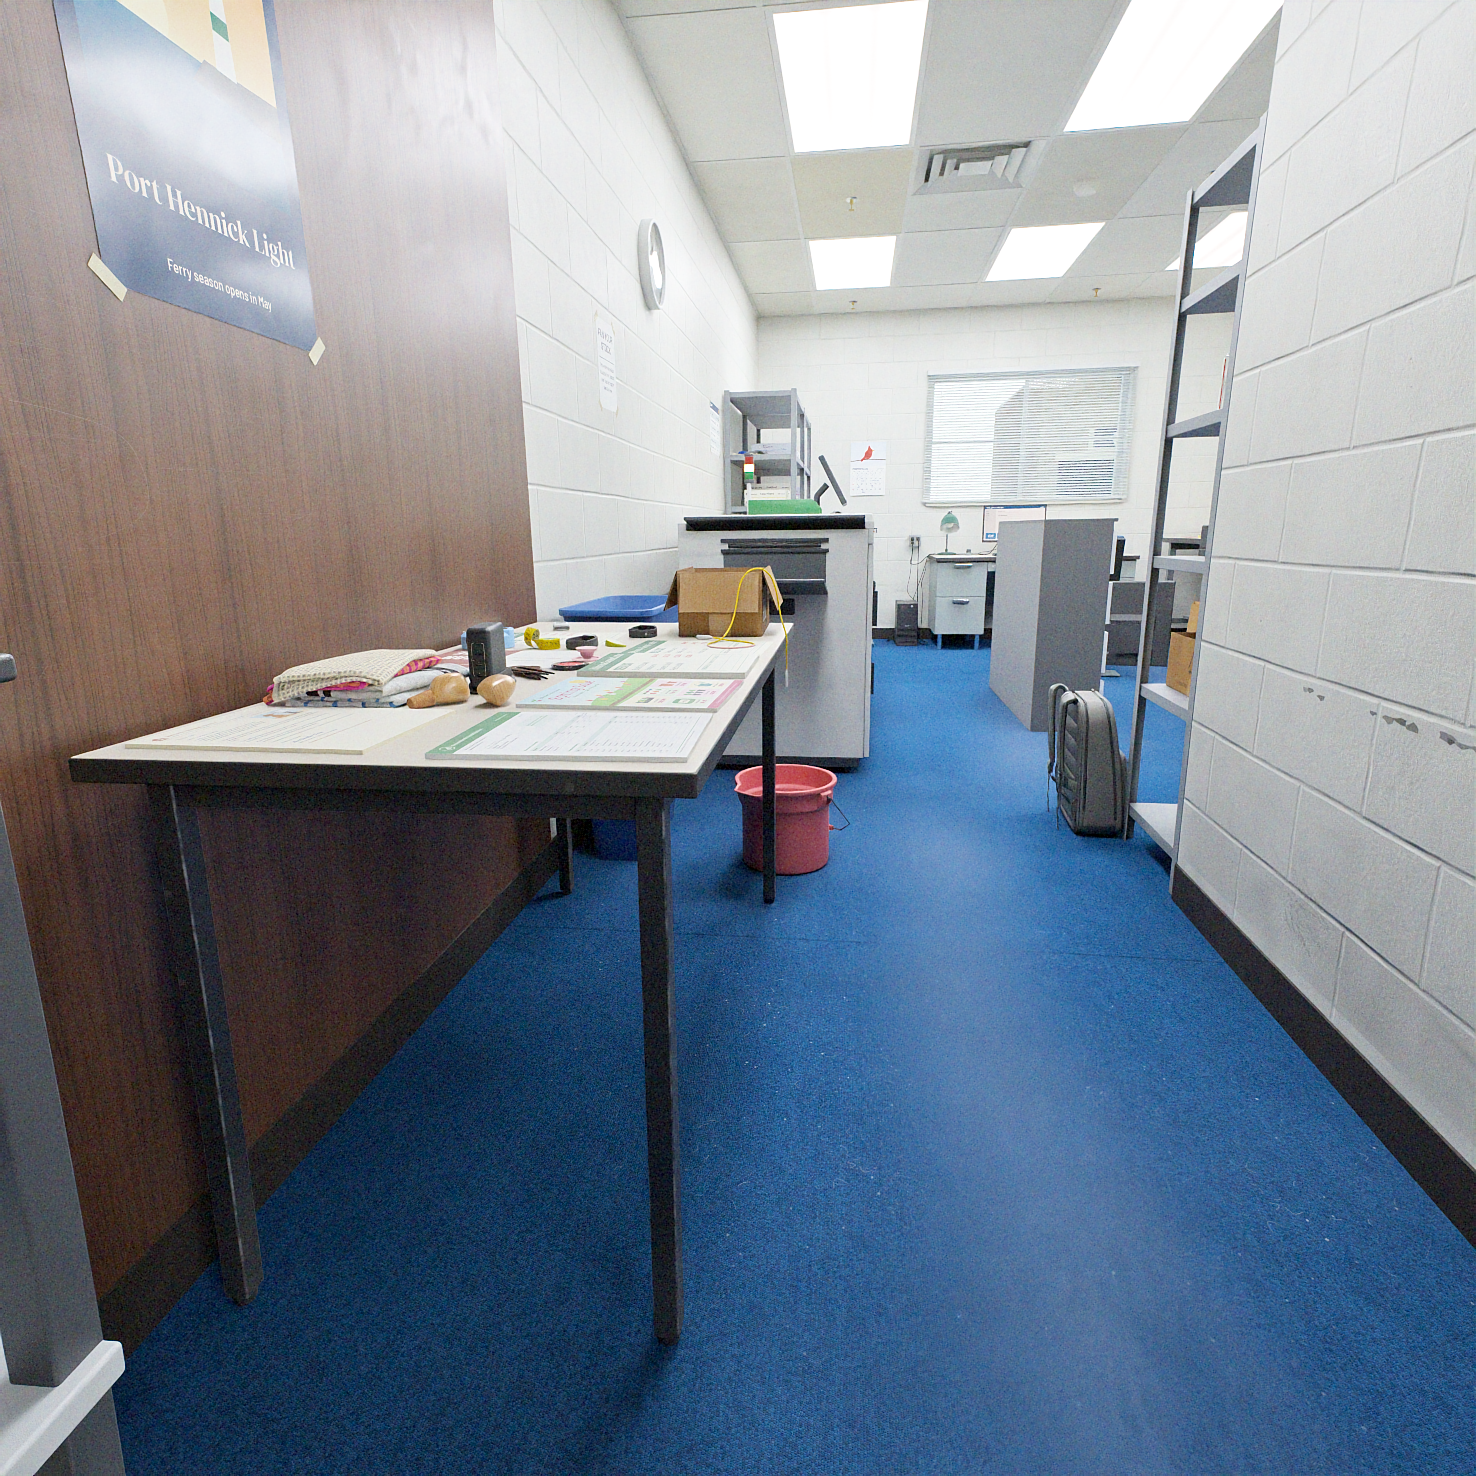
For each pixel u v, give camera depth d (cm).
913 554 761.6
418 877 175.3
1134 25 321.6
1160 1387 102.7
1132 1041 169.0
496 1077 159.6
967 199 481.3
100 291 101.6
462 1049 168.3
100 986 102.8
